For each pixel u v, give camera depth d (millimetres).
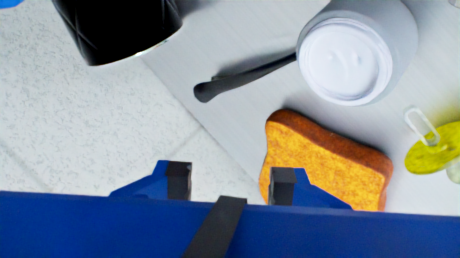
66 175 375
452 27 235
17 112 377
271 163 365
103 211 115
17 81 388
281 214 118
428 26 243
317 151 320
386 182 298
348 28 223
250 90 364
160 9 308
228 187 451
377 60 224
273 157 359
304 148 328
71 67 420
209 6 335
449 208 311
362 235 111
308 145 323
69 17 299
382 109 295
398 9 236
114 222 111
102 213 114
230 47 348
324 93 260
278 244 105
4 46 396
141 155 417
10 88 383
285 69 326
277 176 162
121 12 291
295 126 326
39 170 366
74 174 379
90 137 400
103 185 387
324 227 114
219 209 114
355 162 303
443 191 305
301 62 255
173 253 100
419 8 240
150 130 434
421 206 326
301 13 288
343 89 255
